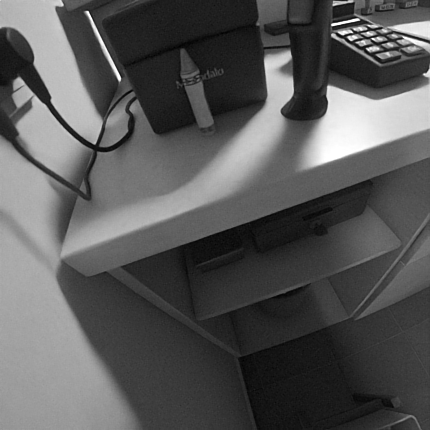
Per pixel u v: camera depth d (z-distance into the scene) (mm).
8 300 122
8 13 180
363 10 439
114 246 169
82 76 334
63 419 122
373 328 814
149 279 280
